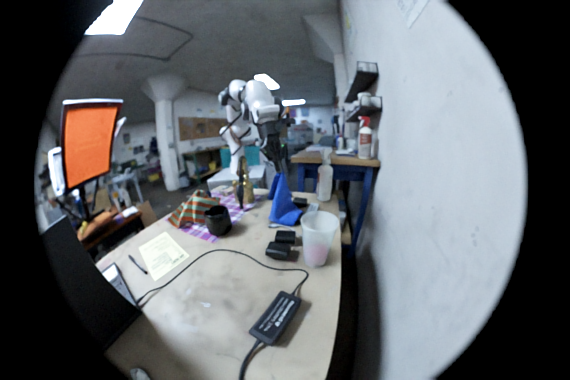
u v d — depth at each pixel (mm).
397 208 505
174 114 2844
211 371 62
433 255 206
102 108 277
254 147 2457
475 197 92
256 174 1037
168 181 2970
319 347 120
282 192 479
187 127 3353
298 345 129
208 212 444
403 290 286
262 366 90
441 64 99
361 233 1062
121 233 604
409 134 394
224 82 3381
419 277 233
